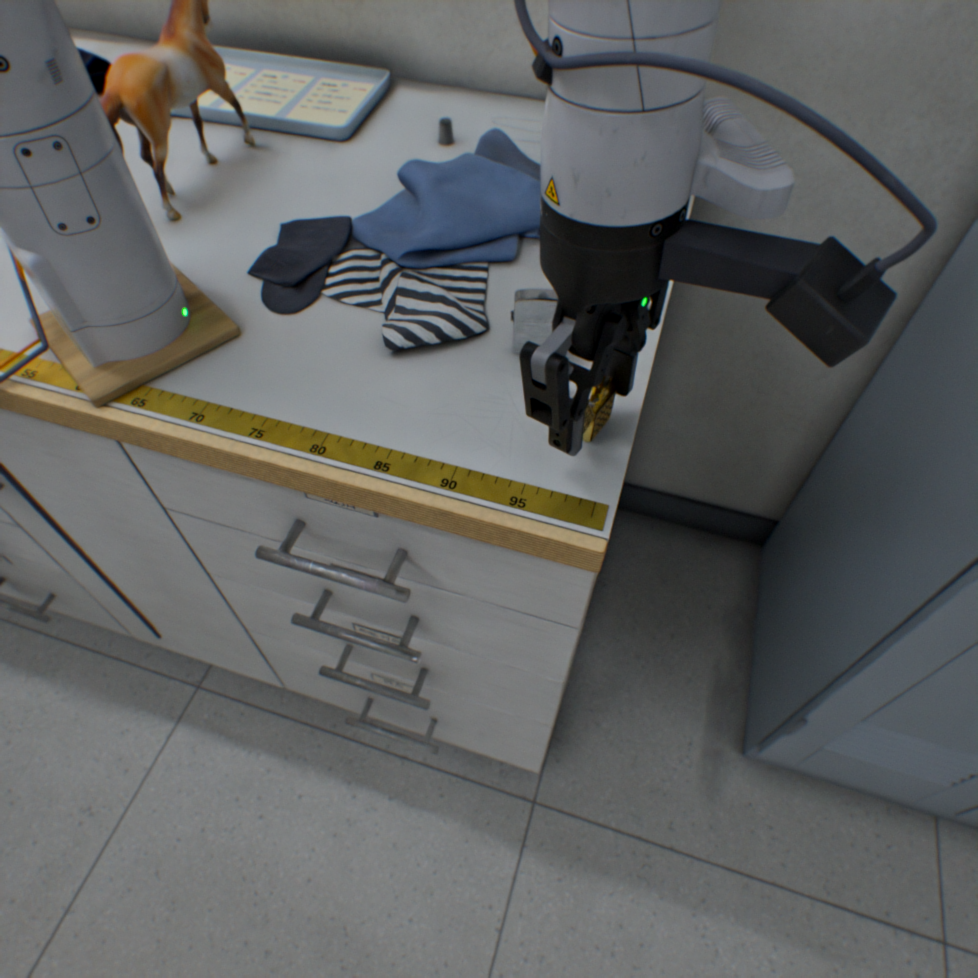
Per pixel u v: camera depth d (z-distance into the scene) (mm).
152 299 503
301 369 532
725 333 983
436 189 611
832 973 922
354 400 513
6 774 1068
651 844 1014
